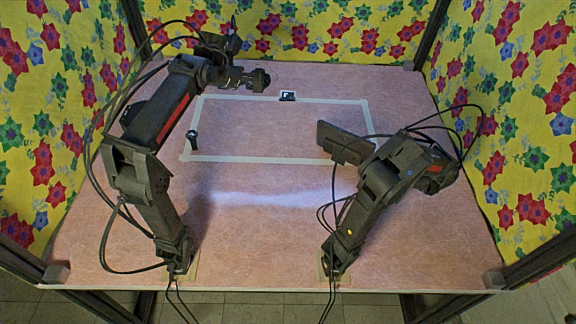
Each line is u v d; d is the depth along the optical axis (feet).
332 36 4.604
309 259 2.944
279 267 2.883
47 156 2.827
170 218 2.243
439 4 4.106
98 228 3.036
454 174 2.554
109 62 3.832
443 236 3.158
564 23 2.449
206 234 3.050
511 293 3.970
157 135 1.840
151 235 2.407
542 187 2.632
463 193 3.498
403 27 4.512
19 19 2.510
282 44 4.697
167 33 4.568
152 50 4.720
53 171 2.907
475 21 3.595
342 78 4.700
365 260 2.964
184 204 3.244
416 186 2.747
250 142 3.819
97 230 3.023
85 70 3.365
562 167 2.451
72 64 3.135
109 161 1.768
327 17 4.402
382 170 1.960
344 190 3.447
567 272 3.209
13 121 2.459
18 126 2.507
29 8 2.592
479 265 2.986
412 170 1.884
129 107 3.791
